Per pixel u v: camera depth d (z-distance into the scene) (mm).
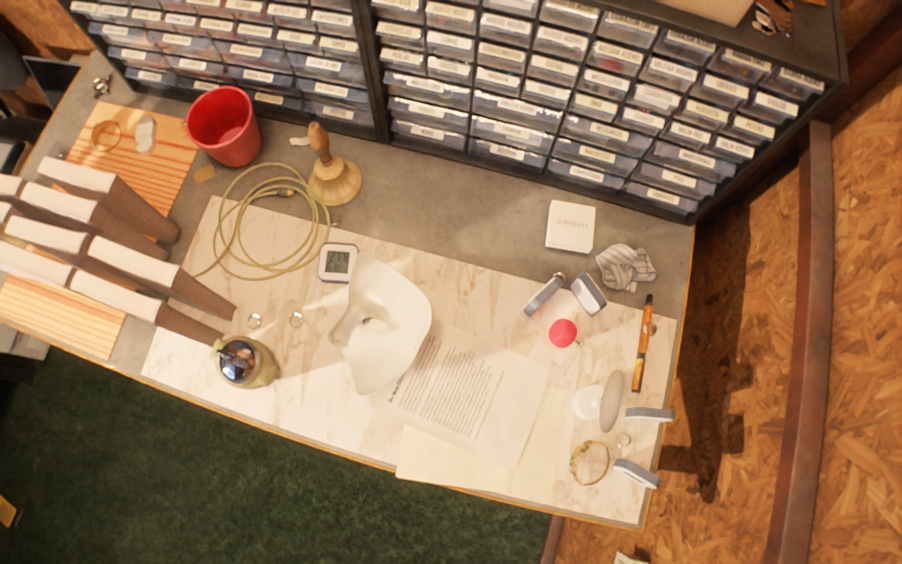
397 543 1466
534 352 711
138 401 1566
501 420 681
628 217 778
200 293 608
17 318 706
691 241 768
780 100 482
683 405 903
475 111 687
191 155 797
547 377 700
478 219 771
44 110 1487
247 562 1424
